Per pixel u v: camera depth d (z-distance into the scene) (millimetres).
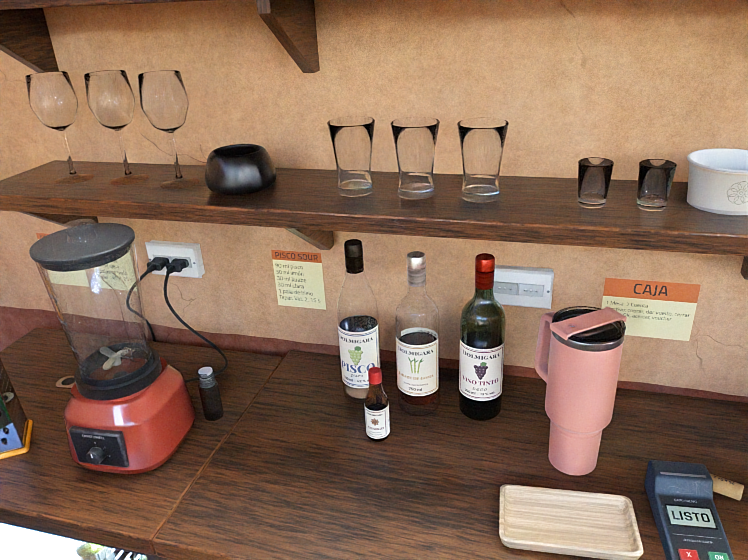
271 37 1042
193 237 1267
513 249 1092
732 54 876
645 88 924
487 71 974
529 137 1001
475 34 955
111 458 976
